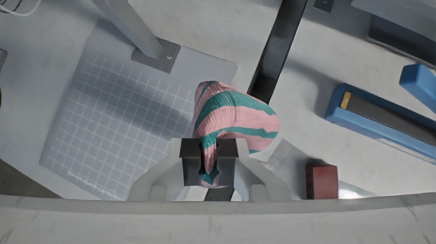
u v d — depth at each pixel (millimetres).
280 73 542
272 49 1082
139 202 75
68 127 576
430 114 488
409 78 267
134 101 560
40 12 646
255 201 75
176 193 109
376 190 490
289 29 866
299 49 540
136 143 550
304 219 68
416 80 258
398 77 505
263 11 559
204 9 579
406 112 438
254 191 87
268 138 164
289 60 541
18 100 626
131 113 558
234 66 537
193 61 551
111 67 576
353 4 351
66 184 583
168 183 101
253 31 558
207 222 67
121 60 575
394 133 437
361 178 497
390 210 69
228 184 114
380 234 62
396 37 509
